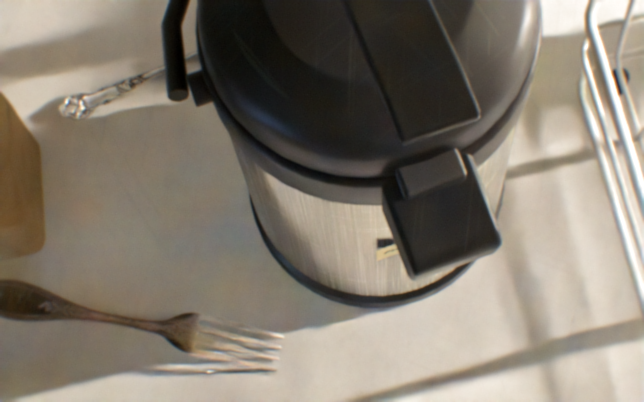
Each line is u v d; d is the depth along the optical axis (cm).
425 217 64.8
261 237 92.7
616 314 90.4
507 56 62.9
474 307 90.9
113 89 95.4
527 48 63.5
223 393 90.3
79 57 96.4
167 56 68.8
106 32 96.7
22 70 96.3
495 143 67.0
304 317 91.2
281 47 62.6
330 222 73.2
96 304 92.1
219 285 92.0
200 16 64.6
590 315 90.4
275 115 62.8
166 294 92.0
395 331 90.7
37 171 92.5
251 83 63.0
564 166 92.9
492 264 91.5
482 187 65.1
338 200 67.8
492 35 62.8
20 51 96.7
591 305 90.6
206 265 92.4
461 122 56.3
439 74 56.7
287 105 62.6
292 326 91.1
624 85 91.6
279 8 63.0
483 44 62.6
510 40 63.0
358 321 91.0
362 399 89.8
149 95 95.4
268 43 62.8
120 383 90.7
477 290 91.2
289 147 63.6
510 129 68.1
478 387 89.6
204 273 92.2
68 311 91.6
